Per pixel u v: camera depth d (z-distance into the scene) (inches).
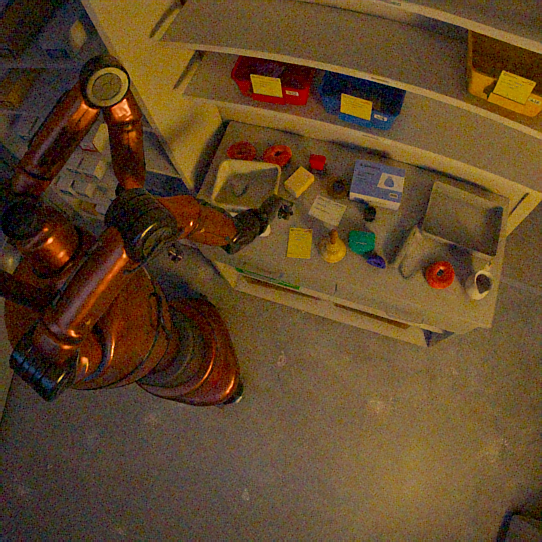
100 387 41.17
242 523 76.84
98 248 26.67
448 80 30.98
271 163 56.70
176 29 35.54
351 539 73.48
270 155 56.95
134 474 81.67
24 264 38.60
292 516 76.35
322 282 56.85
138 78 37.47
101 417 85.78
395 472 76.67
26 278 37.51
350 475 77.62
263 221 40.09
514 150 37.95
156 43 37.81
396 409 80.30
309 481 78.18
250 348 86.84
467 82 29.56
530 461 72.79
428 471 75.79
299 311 87.85
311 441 80.46
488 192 53.45
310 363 84.76
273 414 82.74
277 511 76.97
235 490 79.06
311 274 53.42
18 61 37.86
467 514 71.65
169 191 68.12
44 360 27.44
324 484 77.67
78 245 38.04
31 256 34.67
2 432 86.63
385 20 33.47
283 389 83.91
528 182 36.86
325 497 76.85
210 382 70.99
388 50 32.34
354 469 77.89
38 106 49.44
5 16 36.55
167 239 28.26
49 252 35.01
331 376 83.61
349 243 52.46
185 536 76.85
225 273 77.29
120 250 26.50
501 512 70.58
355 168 53.63
